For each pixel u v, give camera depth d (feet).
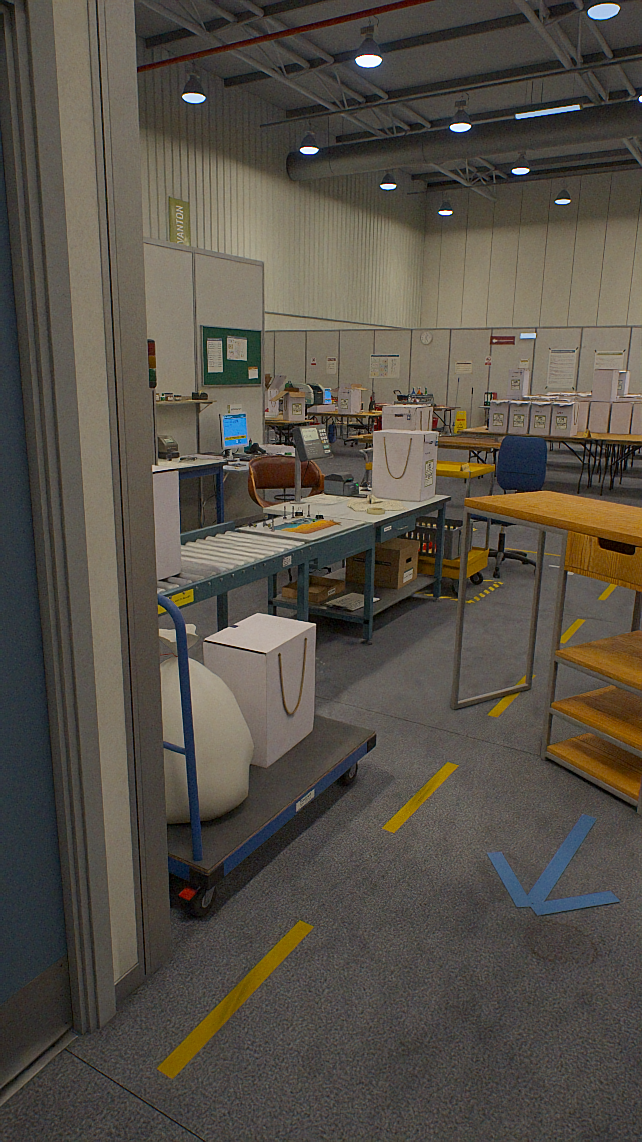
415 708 11.753
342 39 59.523
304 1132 5.206
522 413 33.339
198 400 21.592
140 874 6.202
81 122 4.696
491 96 71.396
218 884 7.688
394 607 16.728
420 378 62.407
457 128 60.812
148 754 6.072
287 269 80.474
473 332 59.375
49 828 5.473
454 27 57.151
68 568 5.046
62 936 5.741
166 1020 6.081
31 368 4.664
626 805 9.202
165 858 6.453
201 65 65.076
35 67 4.313
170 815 7.397
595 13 41.018
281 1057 5.770
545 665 13.552
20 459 4.816
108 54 4.776
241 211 72.847
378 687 12.508
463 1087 5.550
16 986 5.426
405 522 14.879
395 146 71.333
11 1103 5.380
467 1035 5.985
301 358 67.763
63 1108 5.349
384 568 16.160
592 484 35.561
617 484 35.680
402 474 15.891
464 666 13.450
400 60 63.398
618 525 9.158
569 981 6.530
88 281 4.916
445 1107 5.398
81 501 5.055
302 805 8.200
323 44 60.494
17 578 4.927
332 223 86.456
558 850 8.304
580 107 56.168
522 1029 6.047
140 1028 6.004
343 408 43.889
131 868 6.119
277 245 78.402
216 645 8.558
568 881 7.813
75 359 4.918
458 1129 5.243
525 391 41.401
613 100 70.042
